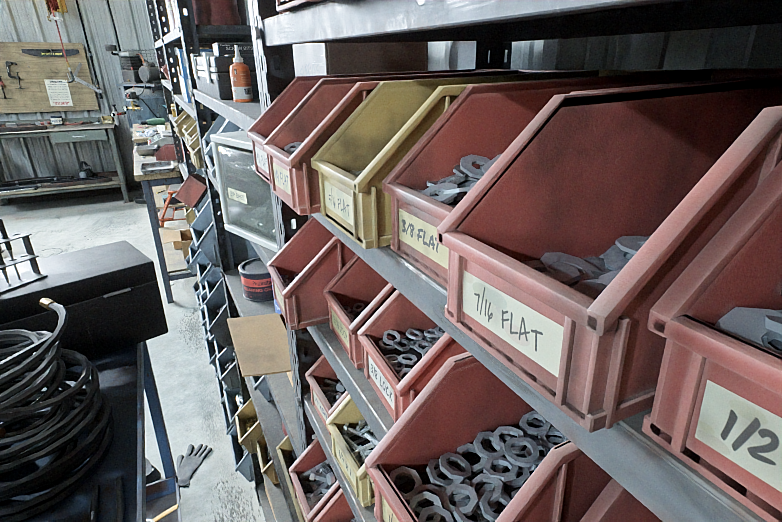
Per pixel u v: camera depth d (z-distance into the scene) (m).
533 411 0.360
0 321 1.116
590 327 0.152
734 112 0.279
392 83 0.390
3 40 5.510
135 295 1.292
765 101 0.288
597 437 0.183
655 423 0.162
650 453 0.163
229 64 0.950
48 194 6.116
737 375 0.135
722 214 0.161
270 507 1.777
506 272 0.184
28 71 5.629
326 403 0.616
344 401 0.586
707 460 0.148
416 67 0.779
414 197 0.278
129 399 1.232
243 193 0.809
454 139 0.318
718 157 0.287
